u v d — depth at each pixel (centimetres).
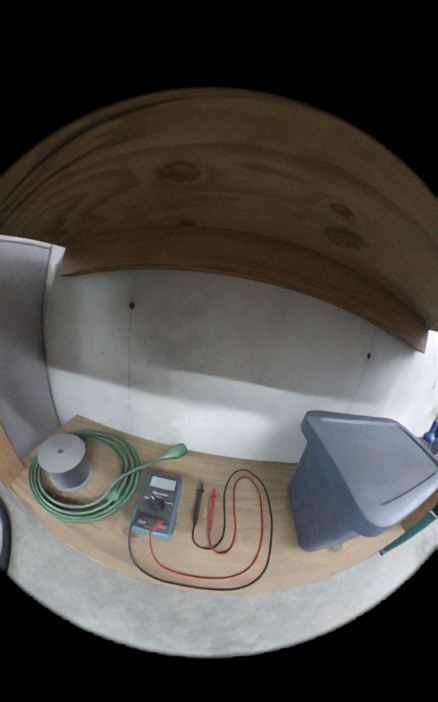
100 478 29.1
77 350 39.5
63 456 23.9
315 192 8.7
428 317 16.7
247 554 18.4
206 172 9.7
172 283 32.0
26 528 15.6
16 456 18.4
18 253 17.5
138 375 39.6
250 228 22.1
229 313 33.0
